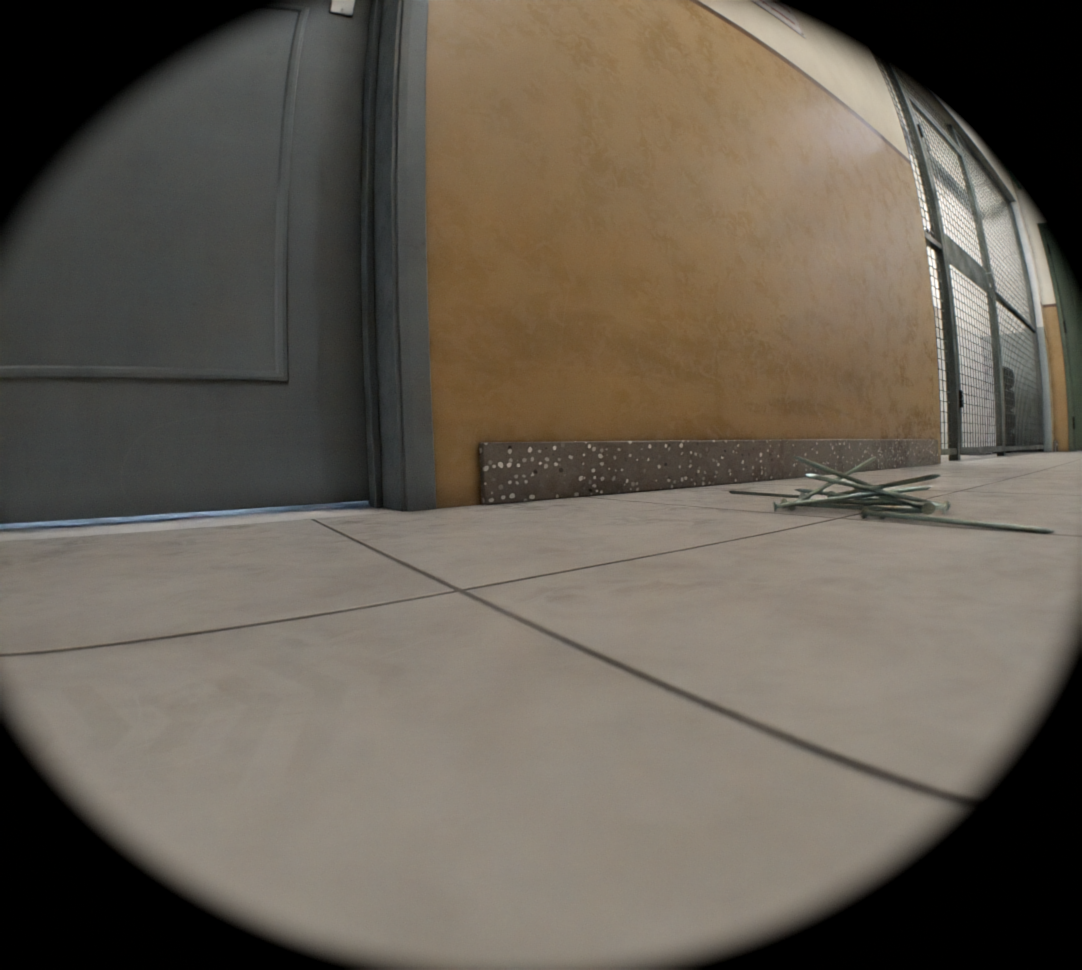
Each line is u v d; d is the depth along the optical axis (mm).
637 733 122
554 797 98
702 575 280
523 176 749
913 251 1615
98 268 548
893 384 1477
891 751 103
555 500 756
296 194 670
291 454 681
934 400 1690
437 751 116
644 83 892
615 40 853
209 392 625
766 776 100
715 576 277
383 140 666
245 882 71
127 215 560
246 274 642
